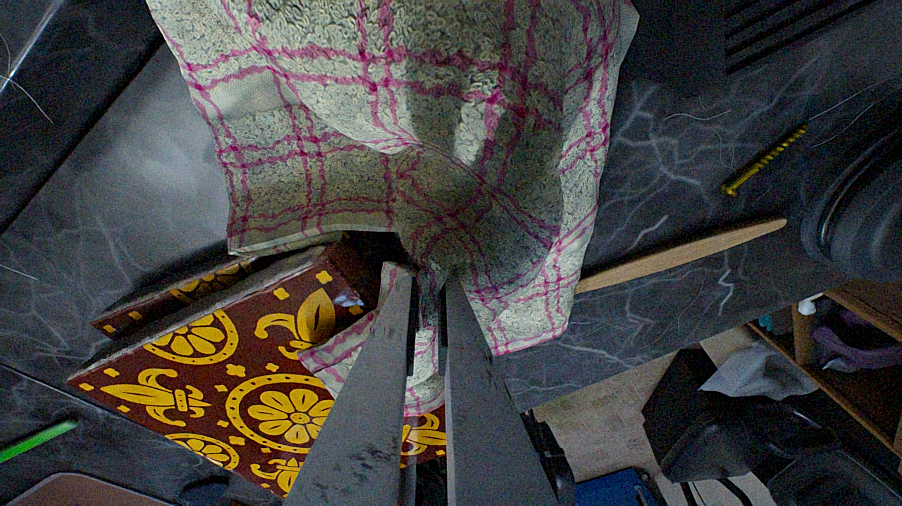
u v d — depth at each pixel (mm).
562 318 186
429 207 123
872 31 132
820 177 166
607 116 122
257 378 159
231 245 137
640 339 228
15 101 100
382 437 71
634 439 2141
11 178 133
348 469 65
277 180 145
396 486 72
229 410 173
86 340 209
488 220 122
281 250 142
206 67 115
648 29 125
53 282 184
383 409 76
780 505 1508
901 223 148
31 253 173
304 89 95
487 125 85
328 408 175
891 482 1204
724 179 164
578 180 135
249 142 139
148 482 315
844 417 1377
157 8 96
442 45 77
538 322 186
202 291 160
